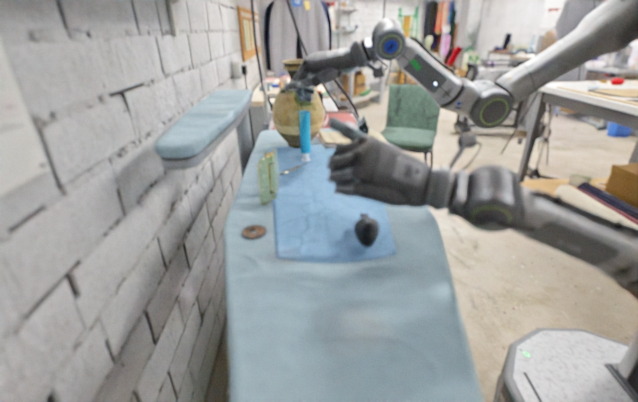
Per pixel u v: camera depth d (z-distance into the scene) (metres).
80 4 0.543
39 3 0.457
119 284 0.628
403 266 0.534
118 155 0.642
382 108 5.951
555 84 2.248
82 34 0.545
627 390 1.033
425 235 0.612
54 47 0.483
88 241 0.542
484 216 0.464
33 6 0.446
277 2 2.808
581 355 1.153
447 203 0.488
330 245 0.588
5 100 0.392
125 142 0.668
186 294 0.965
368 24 6.457
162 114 0.842
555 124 4.803
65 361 0.484
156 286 0.779
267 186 0.719
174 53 0.933
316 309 0.455
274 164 0.744
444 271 0.521
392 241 0.596
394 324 0.430
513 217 0.453
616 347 1.179
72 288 0.516
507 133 4.445
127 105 0.695
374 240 0.557
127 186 0.667
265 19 2.938
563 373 1.094
